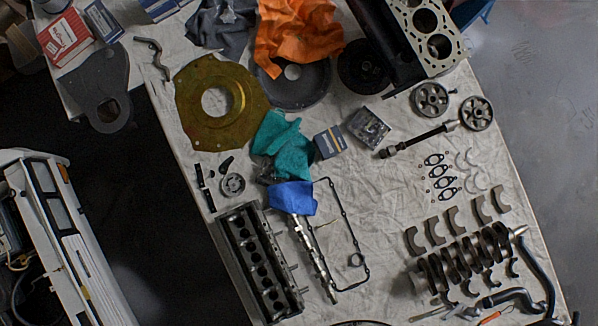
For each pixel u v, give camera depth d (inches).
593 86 101.37
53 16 71.14
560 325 64.46
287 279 63.70
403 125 70.14
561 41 101.88
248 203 64.18
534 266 68.19
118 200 100.44
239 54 70.60
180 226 100.16
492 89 101.35
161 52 70.21
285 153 67.49
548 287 68.11
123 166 100.77
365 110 69.96
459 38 57.09
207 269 99.73
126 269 99.74
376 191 69.71
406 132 70.09
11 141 101.12
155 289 99.54
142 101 101.41
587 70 101.55
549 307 68.00
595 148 100.69
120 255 99.89
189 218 100.23
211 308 99.34
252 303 68.98
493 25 102.04
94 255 80.17
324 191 69.73
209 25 69.35
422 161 69.89
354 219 69.53
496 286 68.64
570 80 101.44
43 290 99.52
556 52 101.75
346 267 69.21
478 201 68.72
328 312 68.91
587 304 98.99
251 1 70.75
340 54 69.86
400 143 68.74
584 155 100.62
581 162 100.55
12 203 75.87
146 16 71.04
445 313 68.83
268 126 69.09
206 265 99.77
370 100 70.32
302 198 68.85
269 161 69.65
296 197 68.53
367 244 69.36
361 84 69.78
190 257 99.85
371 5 60.83
